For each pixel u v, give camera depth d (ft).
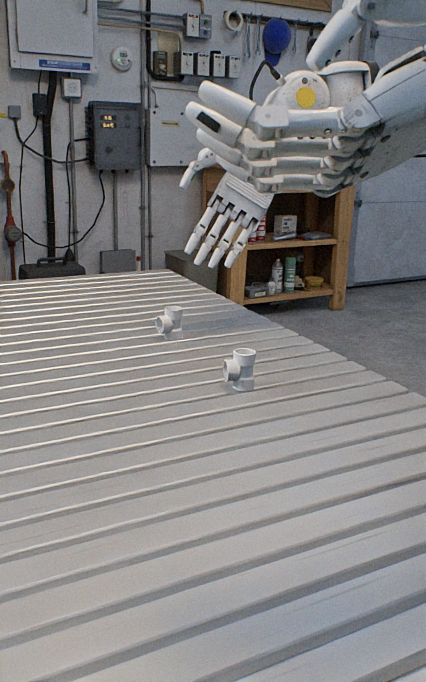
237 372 2.412
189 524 1.611
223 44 12.037
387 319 12.656
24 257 11.345
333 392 2.463
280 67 12.742
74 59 10.530
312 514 1.670
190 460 1.923
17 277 11.414
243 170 1.226
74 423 2.170
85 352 2.811
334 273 12.884
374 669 1.192
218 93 1.039
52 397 2.335
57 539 1.536
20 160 10.883
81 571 1.434
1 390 2.382
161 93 11.730
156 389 2.437
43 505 1.671
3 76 10.394
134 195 12.032
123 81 11.340
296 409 2.301
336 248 12.712
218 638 1.253
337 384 2.543
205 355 2.822
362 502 1.732
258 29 12.083
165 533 1.572
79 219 11.657
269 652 1.227
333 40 0.973
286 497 1.744
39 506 1.666
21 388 2.406
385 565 1.522
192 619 1.299
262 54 12.476
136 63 11.360
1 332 3.043
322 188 1.248
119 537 1.551
